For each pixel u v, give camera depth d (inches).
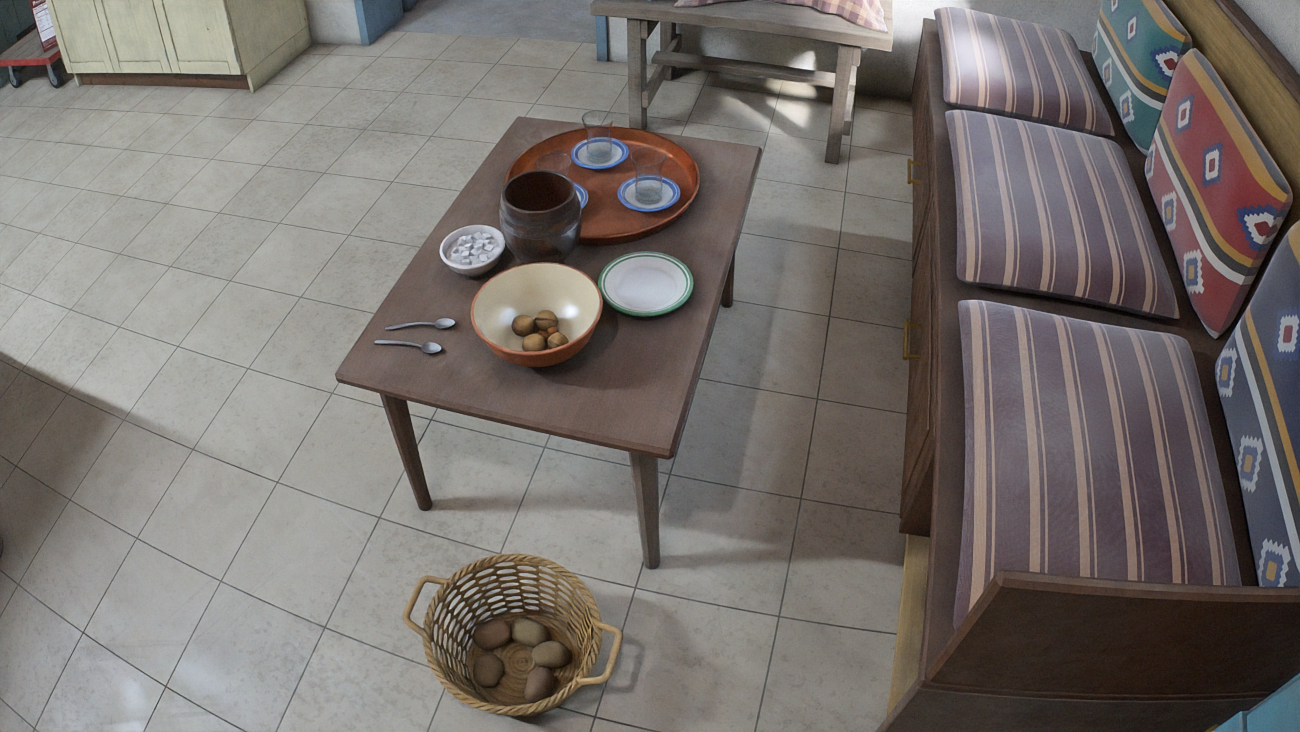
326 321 70.79
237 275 75.51
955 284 54.16
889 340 69.79
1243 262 45.64
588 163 60.68
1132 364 43.28
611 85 103.71
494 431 62.06
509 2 126.30
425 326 48.29
